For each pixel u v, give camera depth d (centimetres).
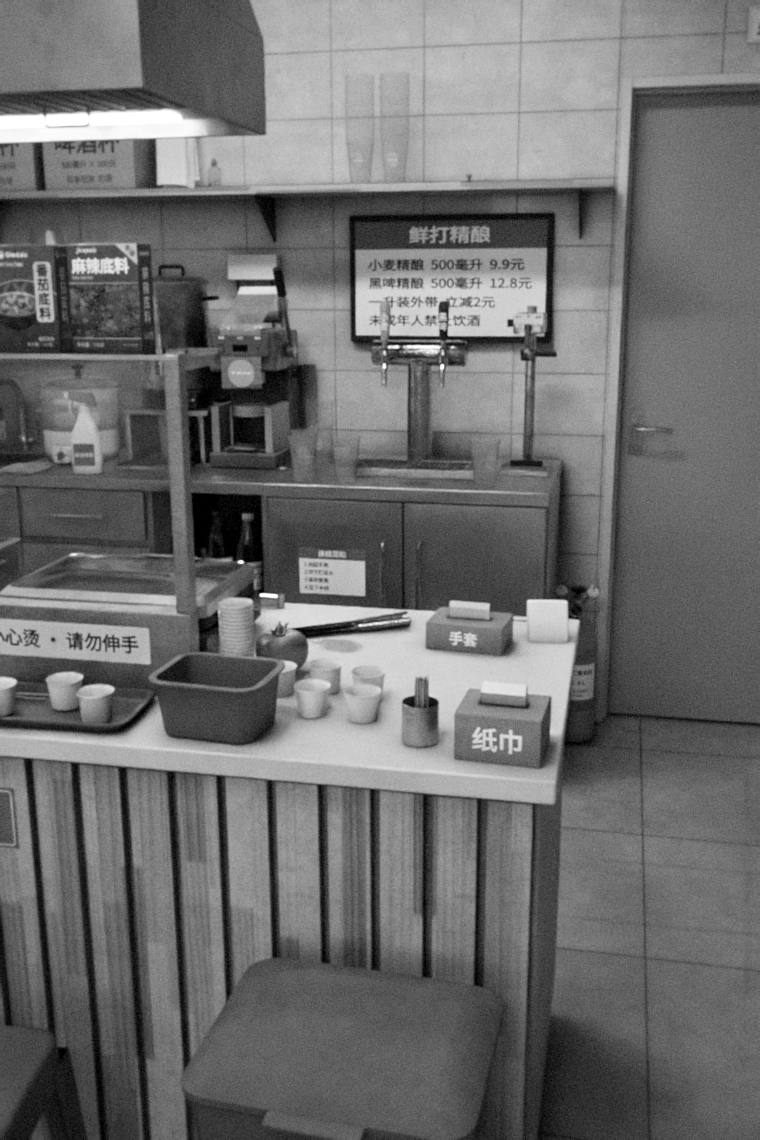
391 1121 130.0
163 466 363.4
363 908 162.3
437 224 363.0
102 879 170.4
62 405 374.0
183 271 367.9
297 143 368.5
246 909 166.4
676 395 370.7
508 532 323.2
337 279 376.6
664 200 357.0
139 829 166.9
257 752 159.8
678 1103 213.4
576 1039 231.4
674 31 337.8
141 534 347.4
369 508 330.0
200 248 383.6
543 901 173.7
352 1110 131.4
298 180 371.3
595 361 365.8
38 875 174.1
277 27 361.0
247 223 378.3
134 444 376.2
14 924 175.9
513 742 154.1
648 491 380.1
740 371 364.7
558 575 385.6
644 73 342.2
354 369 382.8
